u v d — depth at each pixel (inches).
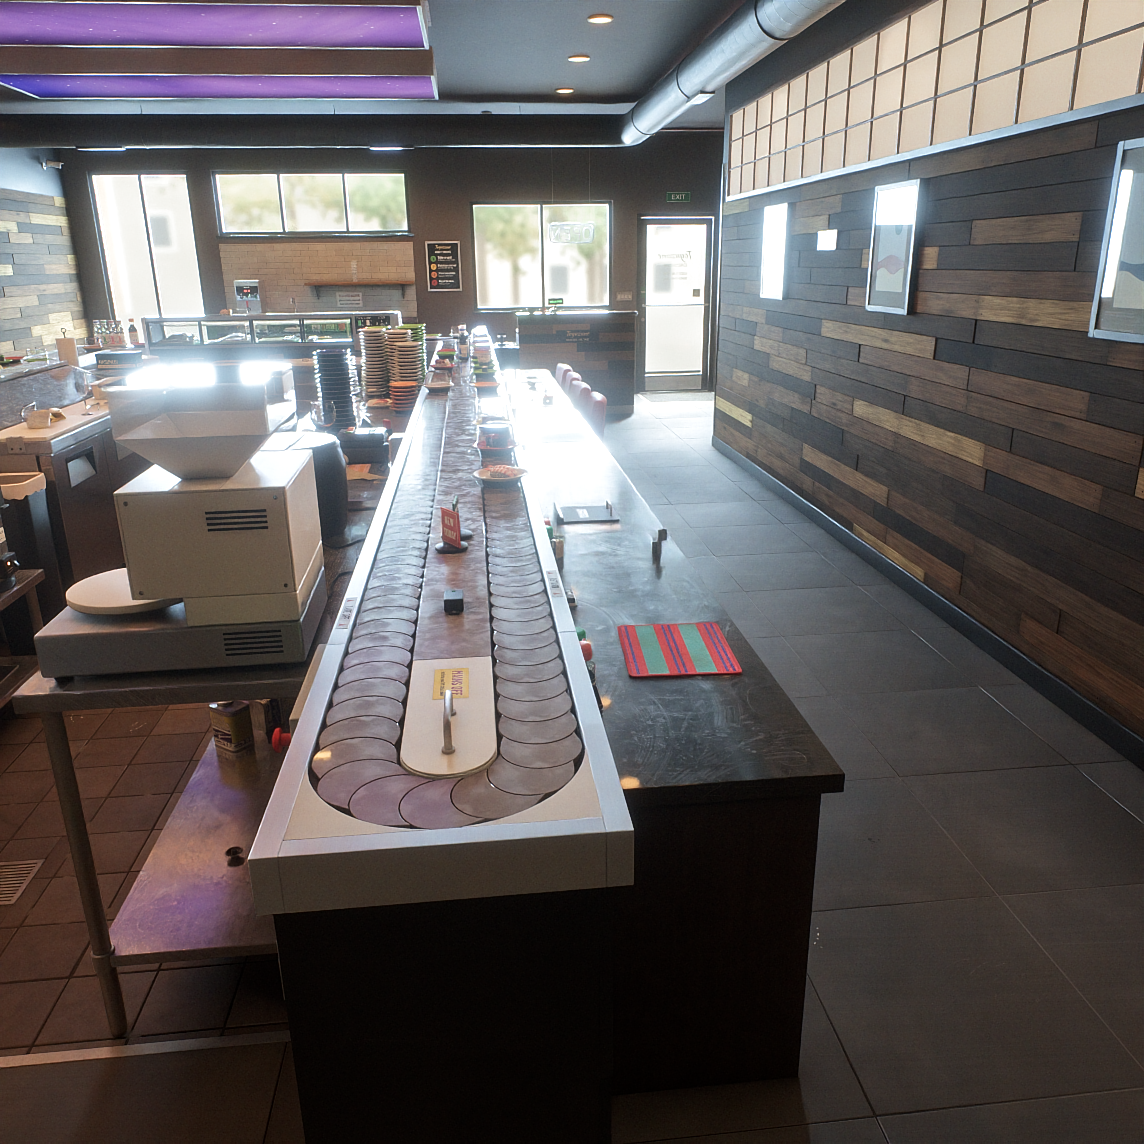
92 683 70.77
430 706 49.58
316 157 414.65
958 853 104.24
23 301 364.71
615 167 429.32
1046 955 88.90
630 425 375.61
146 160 407.81
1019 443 145.00
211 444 67.65
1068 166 129.84
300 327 259.85
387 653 56.78
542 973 41.36
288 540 69.31
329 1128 42.86
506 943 40.63
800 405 241.21
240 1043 80.13
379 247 429.06
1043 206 135.77
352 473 133.45
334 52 216.48
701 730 73.34
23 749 129.87
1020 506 145.49
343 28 175.72
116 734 133.56
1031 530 142.83
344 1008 40.80
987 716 134.98
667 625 94.09
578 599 102.04
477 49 247.92
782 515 241.56
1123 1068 76.49
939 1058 77.68
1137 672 120.91
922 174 171.48
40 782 121.40
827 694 142.50
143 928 81.56
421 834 38.50
